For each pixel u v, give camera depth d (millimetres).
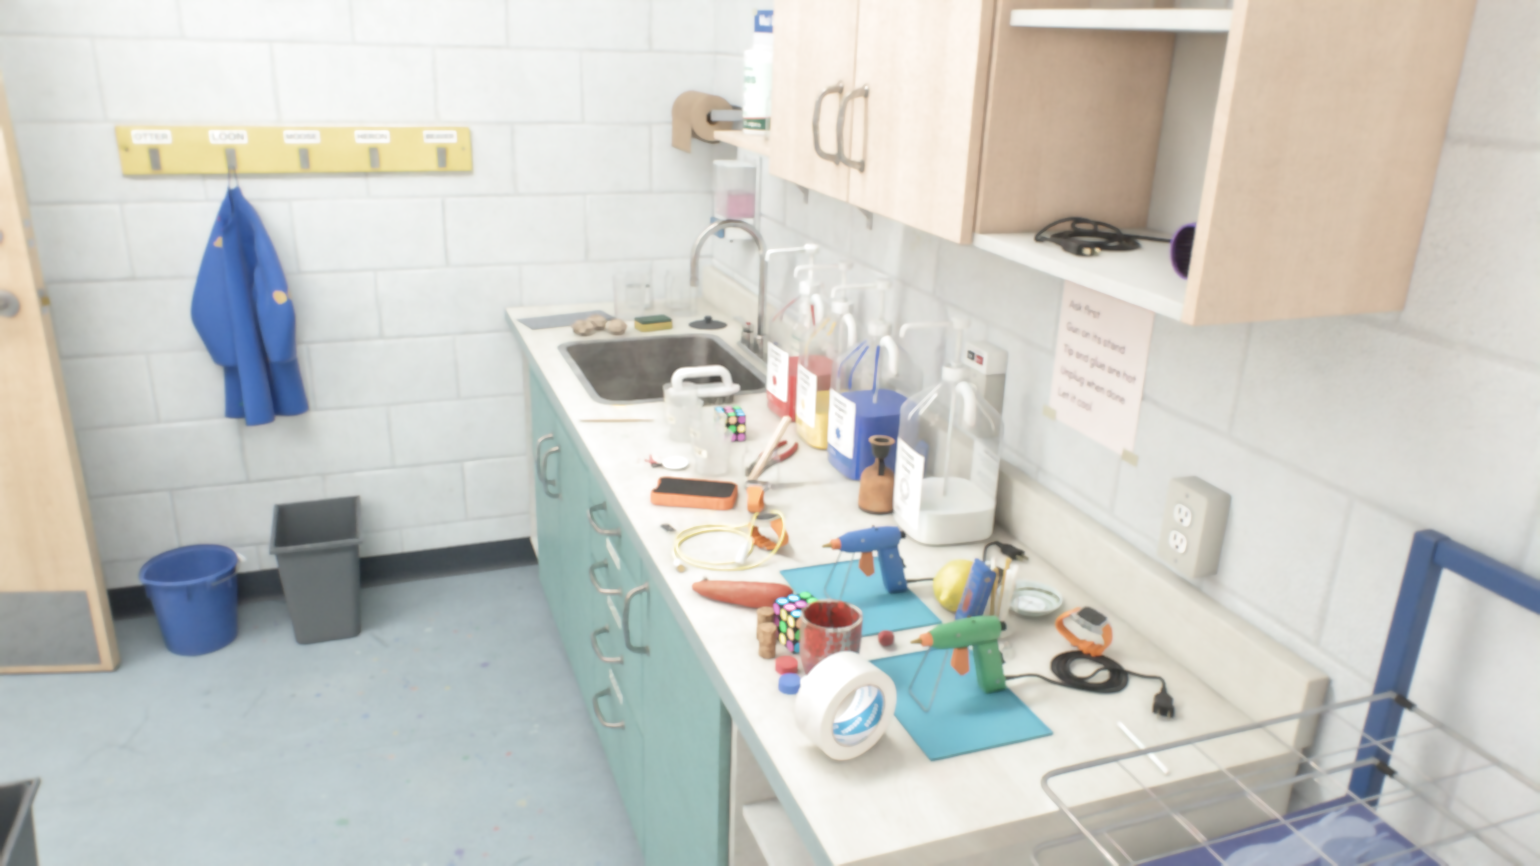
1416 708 1106
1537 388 1047
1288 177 1055
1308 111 1037
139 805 2433
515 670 2986
